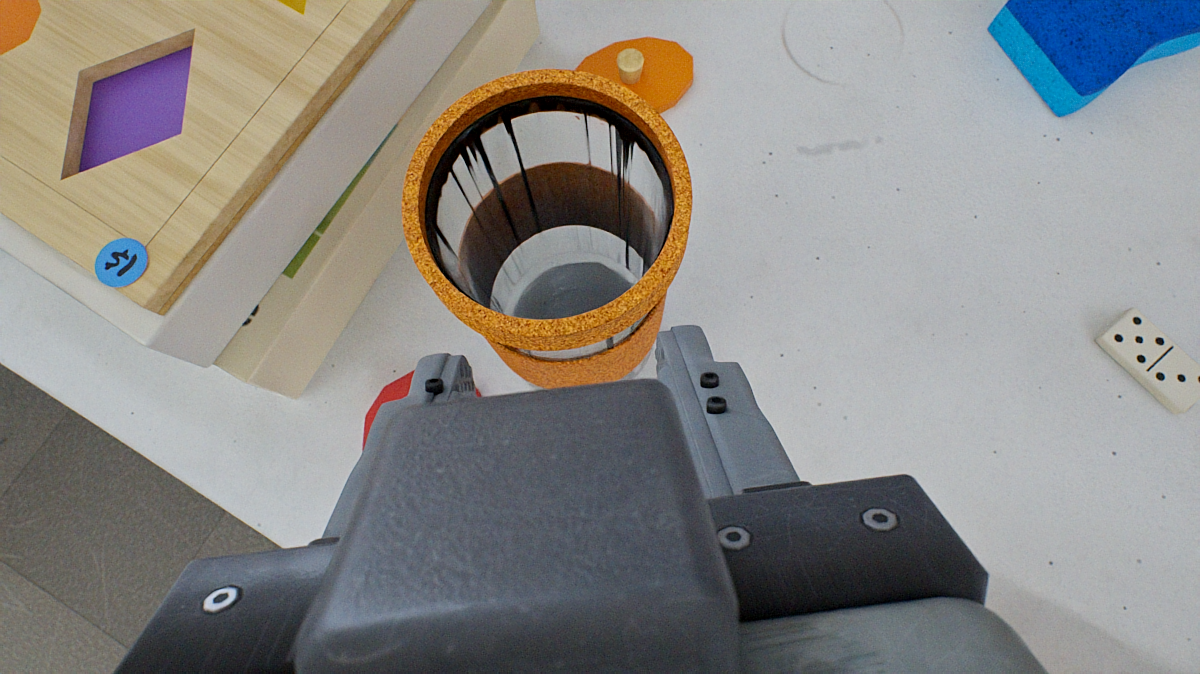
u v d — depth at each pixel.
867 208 0.368
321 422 0.347
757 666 0.068
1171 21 0.360
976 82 0.385
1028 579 0.320
